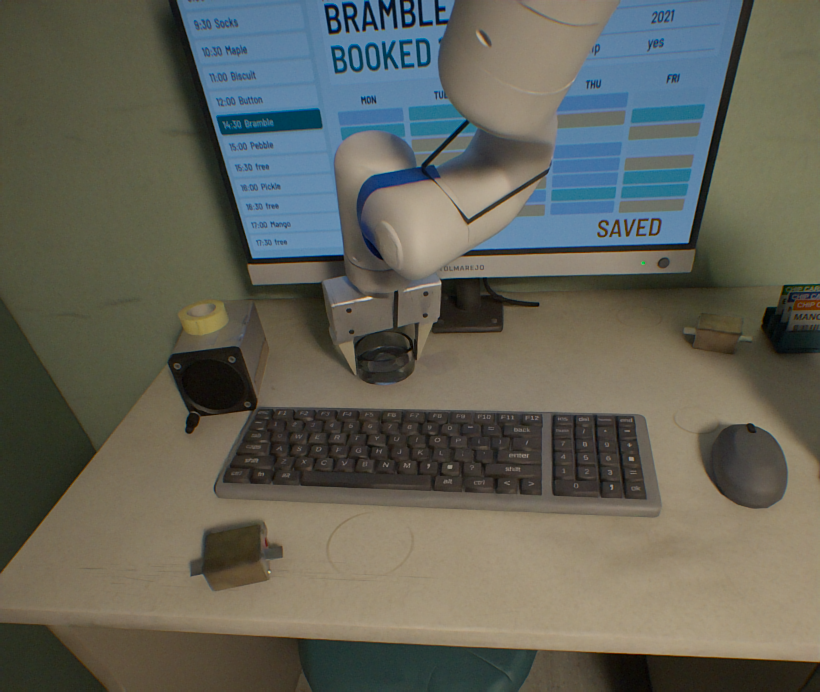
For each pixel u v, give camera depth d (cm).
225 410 70.2
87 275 94.5
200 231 87.6
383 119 59.4
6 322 98.7
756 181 75.5
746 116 70.8
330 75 57.2
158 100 76.0
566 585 48.5
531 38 30.7
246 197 66.2
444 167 48.7
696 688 84.9
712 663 78.5
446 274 70.2
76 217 88.0
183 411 71.8
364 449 60.1
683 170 59.8
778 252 81.3
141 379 108.3
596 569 49.4
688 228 63.7
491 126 36.0
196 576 52.2
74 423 114.6
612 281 86.7
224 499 59.4
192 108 76.3
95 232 89.3
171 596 50.7
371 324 64.7
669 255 65.9
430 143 60.5
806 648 43.1
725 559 49.1
